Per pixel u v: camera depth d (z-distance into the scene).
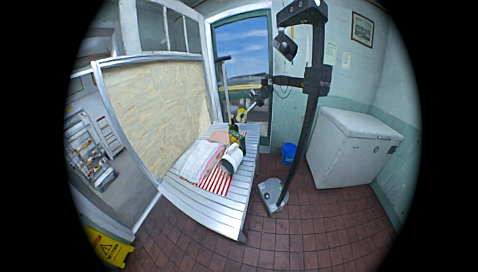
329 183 0.800
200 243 0.617
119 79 0.184
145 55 0.263
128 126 0.259
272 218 0.801
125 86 0.219
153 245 0.470
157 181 0.402
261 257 0.520
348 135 0.499
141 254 0.340
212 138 0.792
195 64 0.672
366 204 0.484
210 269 0.439
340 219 0.547
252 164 0.528
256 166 1.176
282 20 0.222
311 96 0.294
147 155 0.366
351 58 0.576
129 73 0.223
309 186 0.996
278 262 0.461
